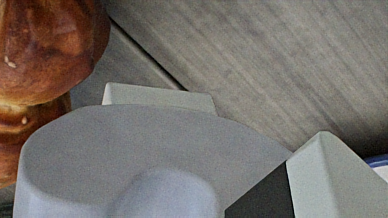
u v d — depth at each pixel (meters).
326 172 0.075
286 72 0.289
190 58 0.288
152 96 0.124
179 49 0.285
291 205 0.076
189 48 0.284
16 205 0.101
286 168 0.081
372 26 0.264
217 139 0.116
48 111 0.269
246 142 0.117
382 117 0.304
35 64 0.223
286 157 0.117
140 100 0.122
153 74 0.298
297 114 0.309
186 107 0.124
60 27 0.219
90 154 0.104
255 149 0.117
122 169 0.103
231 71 0.292
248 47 0.280
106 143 0.107
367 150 0.323
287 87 0.296
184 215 0.111
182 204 0.110
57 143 0.104
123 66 0.296
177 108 0.120
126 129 0.111
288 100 0.302
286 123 0.315
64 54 0.227
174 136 0.113
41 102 0.255
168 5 0.266
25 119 0.255
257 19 0.267
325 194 0.073
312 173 0.076
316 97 0.299
